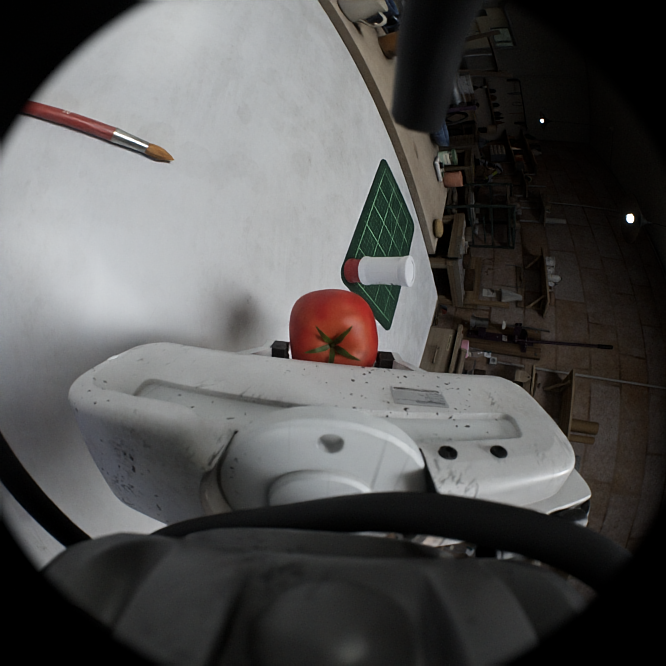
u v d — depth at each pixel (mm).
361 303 147
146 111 121
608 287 1628
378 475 59
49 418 101
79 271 117
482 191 3177
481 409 86
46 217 88
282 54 202
